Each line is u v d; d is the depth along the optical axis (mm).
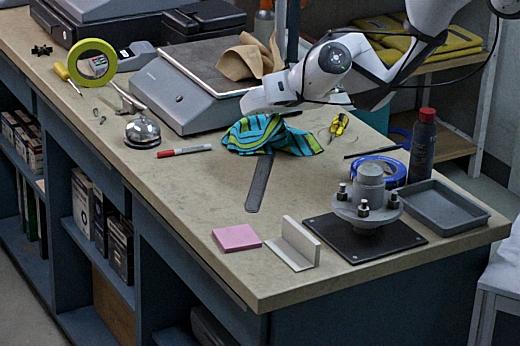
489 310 2166
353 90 2252
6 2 3194
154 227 2382
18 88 3064
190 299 2695
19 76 3031
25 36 3014
